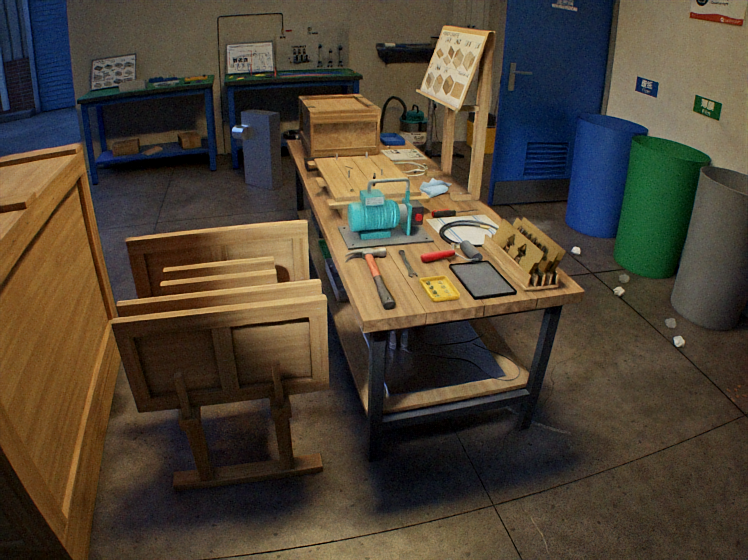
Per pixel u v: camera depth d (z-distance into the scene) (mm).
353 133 2522
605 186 3165
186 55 4312
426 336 1995
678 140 2892
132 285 2657
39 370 1247
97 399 1679
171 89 3908
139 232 3257
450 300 1436
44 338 1315
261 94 4694
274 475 1603
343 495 1567
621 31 3187
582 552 1359
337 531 1447
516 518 1486
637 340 2321
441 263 1627
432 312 1383
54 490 1190
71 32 3865
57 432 1302
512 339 2324
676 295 2560
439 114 5253
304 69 4600
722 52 2373
